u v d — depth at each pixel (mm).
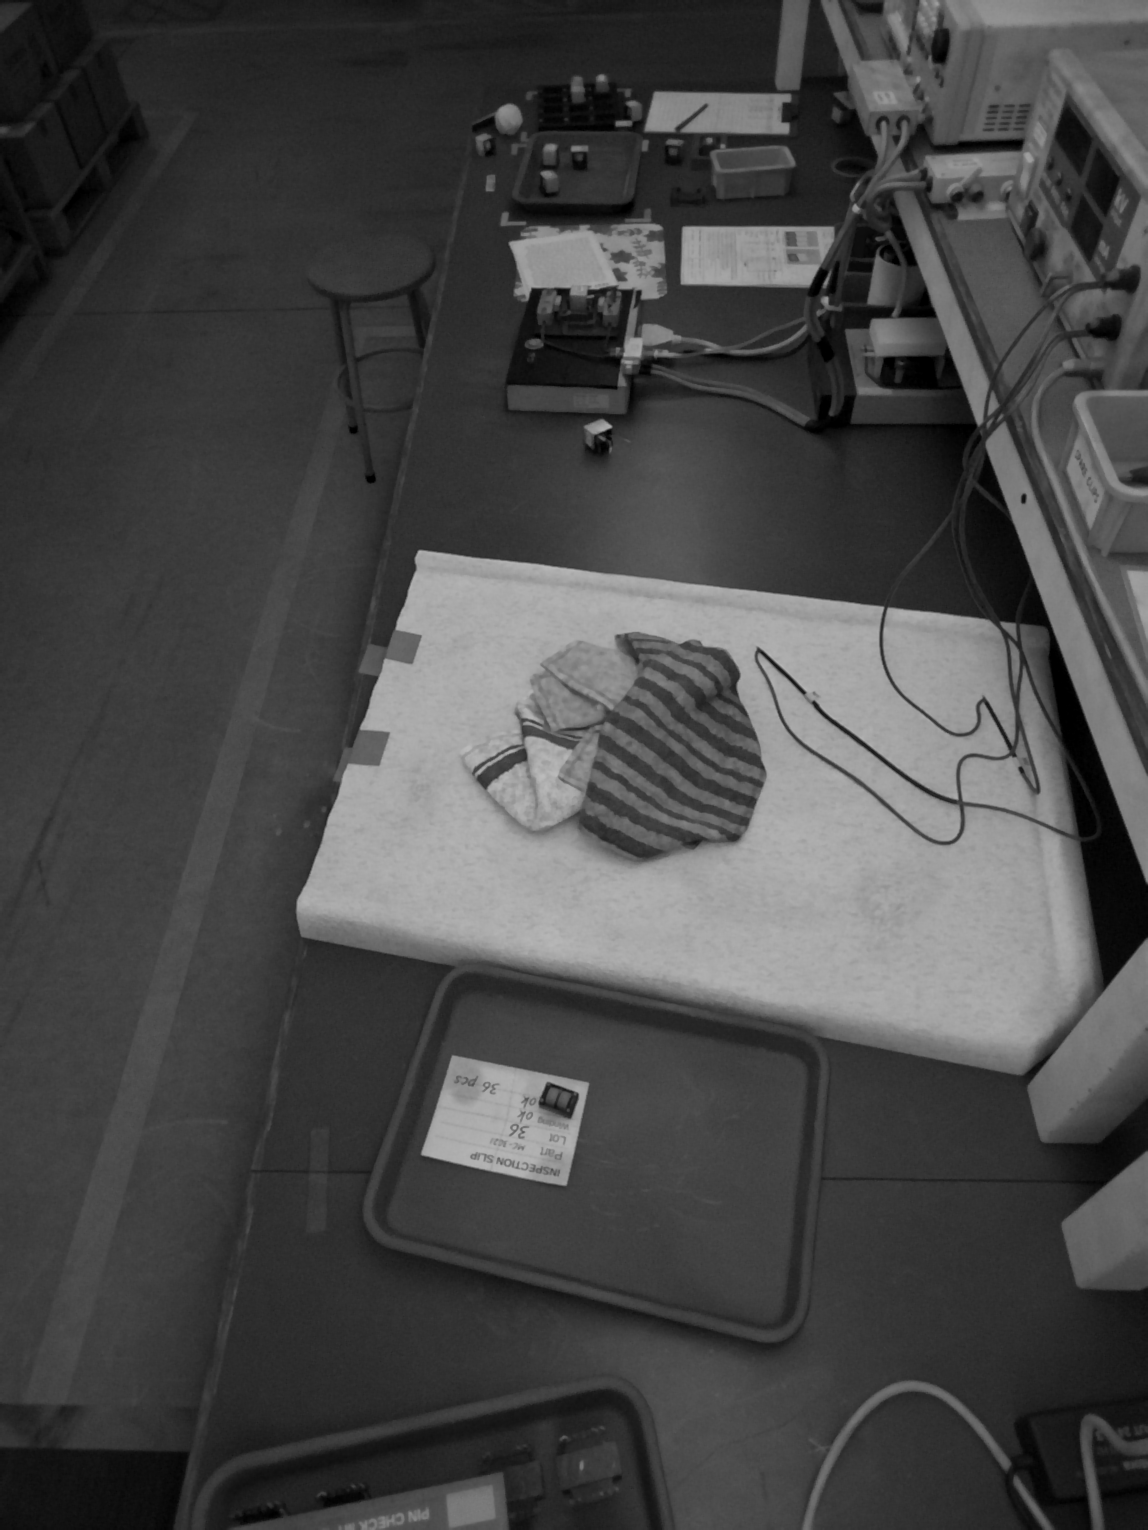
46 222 3453
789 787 1066
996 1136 874
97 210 3744
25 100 3399
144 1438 1396
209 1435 761
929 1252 820
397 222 3607
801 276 1779
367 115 4206
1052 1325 786
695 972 935
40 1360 1462
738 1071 914
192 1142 1646
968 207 1147
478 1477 693
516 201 1938
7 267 3244
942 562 1320
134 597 2449
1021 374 876
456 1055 932
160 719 2207
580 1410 759
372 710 1151
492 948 961
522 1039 939
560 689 1113
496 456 1492
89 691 2265
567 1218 843
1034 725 1099
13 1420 1414
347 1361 787
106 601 2444
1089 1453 689
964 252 1103
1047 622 1247
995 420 908
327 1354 791
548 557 1352
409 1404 768
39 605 2443
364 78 4460
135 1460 1381
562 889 1000
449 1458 744
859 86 1276
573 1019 949
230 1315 810
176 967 1839
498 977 951
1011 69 1183
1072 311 965
